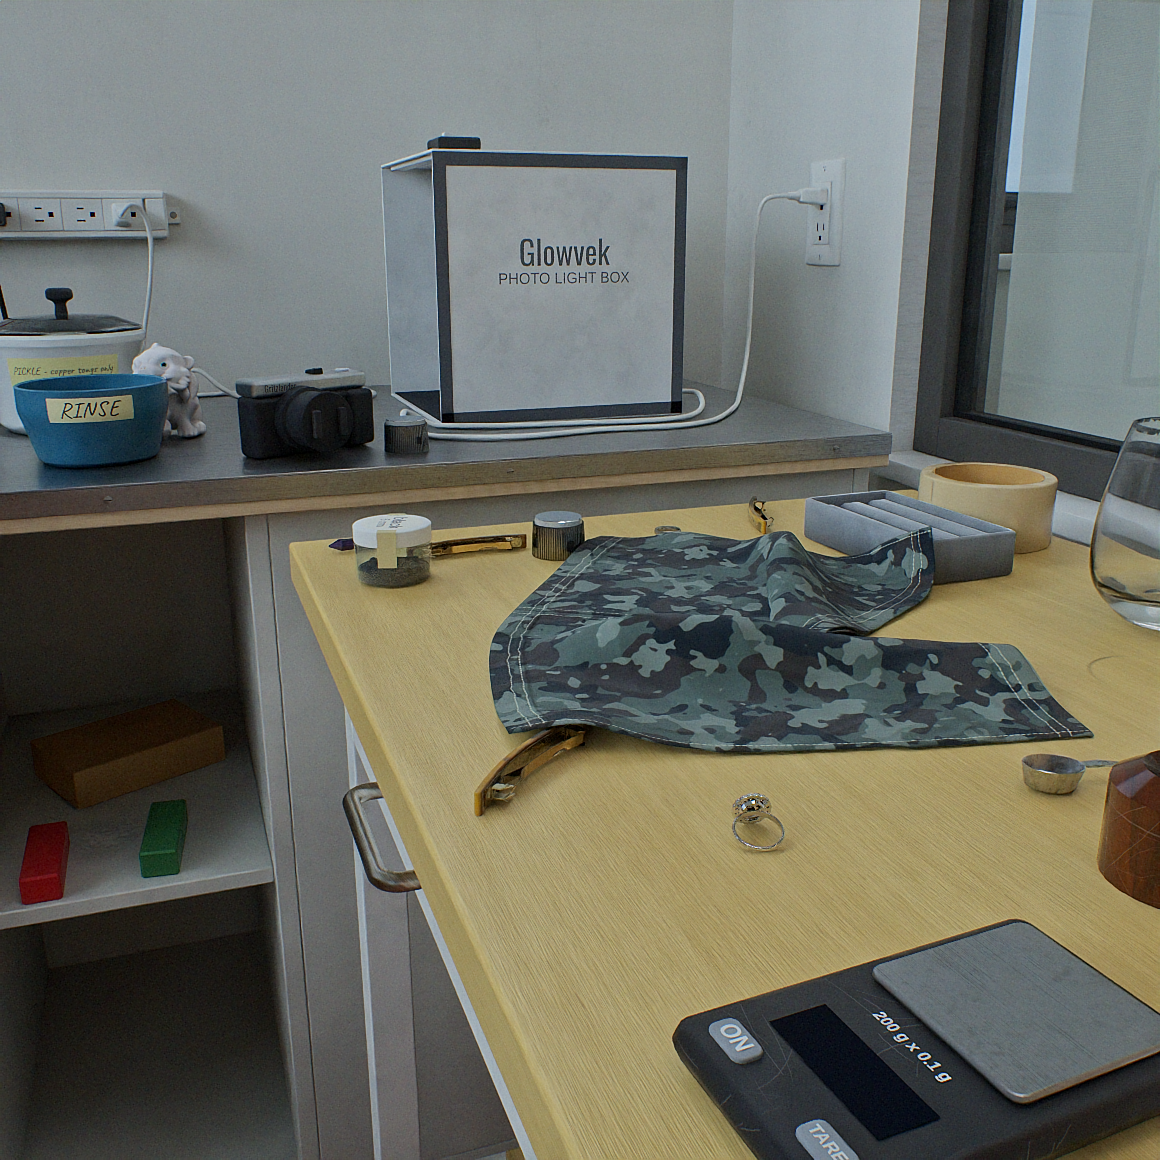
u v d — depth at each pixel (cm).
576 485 96.5
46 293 106.1
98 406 87.5
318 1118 108.2
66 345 101.9
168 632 138.0
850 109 123.6
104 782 113.1
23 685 134.0
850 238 126.1
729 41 146.3
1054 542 83.2
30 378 102.5
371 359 141.8
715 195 151.2
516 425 108.0
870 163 121.2
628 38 141.9
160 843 100.9
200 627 139.2
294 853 100.2
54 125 123.6
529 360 109.7
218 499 86.7
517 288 107.5
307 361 139.3
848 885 39.1
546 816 43.9
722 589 71.3
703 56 145.7
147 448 92.1
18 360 102.1
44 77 122.1
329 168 134.2
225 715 134.3
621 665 57.0
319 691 96.8
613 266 110.1
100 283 129.3
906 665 56.0
